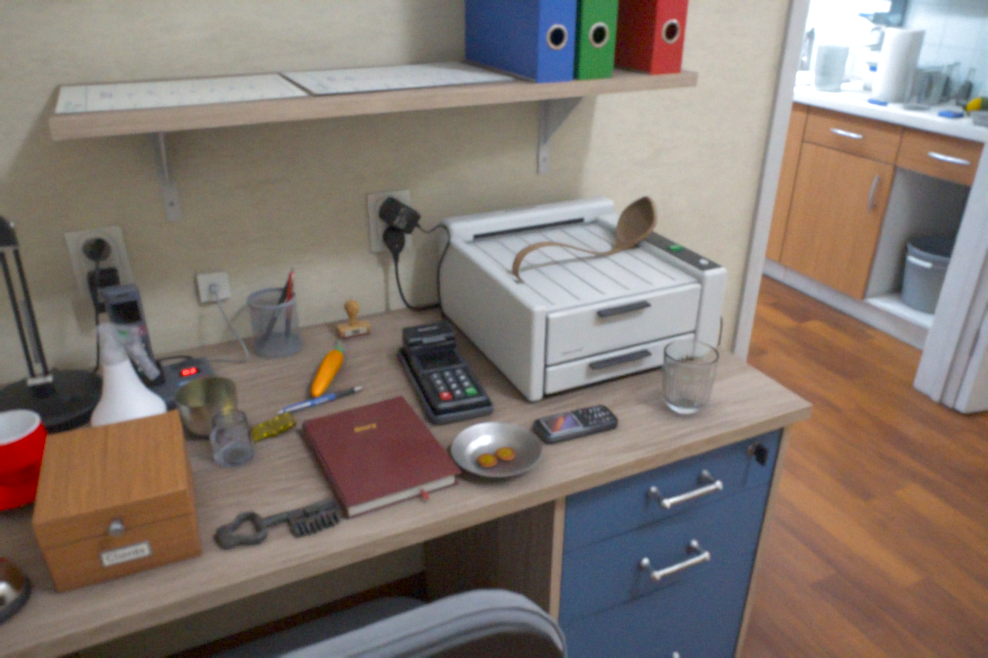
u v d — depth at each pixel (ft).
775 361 9.255
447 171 4.562
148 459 2.842
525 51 3.622
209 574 2.763
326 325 4.593
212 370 3.949
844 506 6.845
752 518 4.127
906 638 5.533
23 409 3.577
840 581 6.031
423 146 4.431
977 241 7.704
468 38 4.199
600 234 4.620
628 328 3.851
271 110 3.113
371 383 3.980
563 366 3.767
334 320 4.650
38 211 3.714
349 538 2.933
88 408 3.625
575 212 4.699
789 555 6.289
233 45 3.781
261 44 3.834
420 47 4.185
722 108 5.257
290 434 3.561
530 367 3.695
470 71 3.878
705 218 5.612
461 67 4.005
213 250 4.158
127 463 2.819
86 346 4.078
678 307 3.942
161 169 3.864
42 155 3.623
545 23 3.469
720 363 4.181
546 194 4.931
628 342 3.892
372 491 3.087
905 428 7.963
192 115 2.993
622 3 3.913
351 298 4.637
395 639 1.879
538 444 3.390
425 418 3.685
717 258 5.835
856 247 9.945
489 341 4.104
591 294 3.816
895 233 9.727
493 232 4.503
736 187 5.617
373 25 4.029
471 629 1.948
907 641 5.509
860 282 9.993
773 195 5.758
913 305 9.692
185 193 3.973
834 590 5.946
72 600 2.652
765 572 6.117
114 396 3.253
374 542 2.932
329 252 4.453
